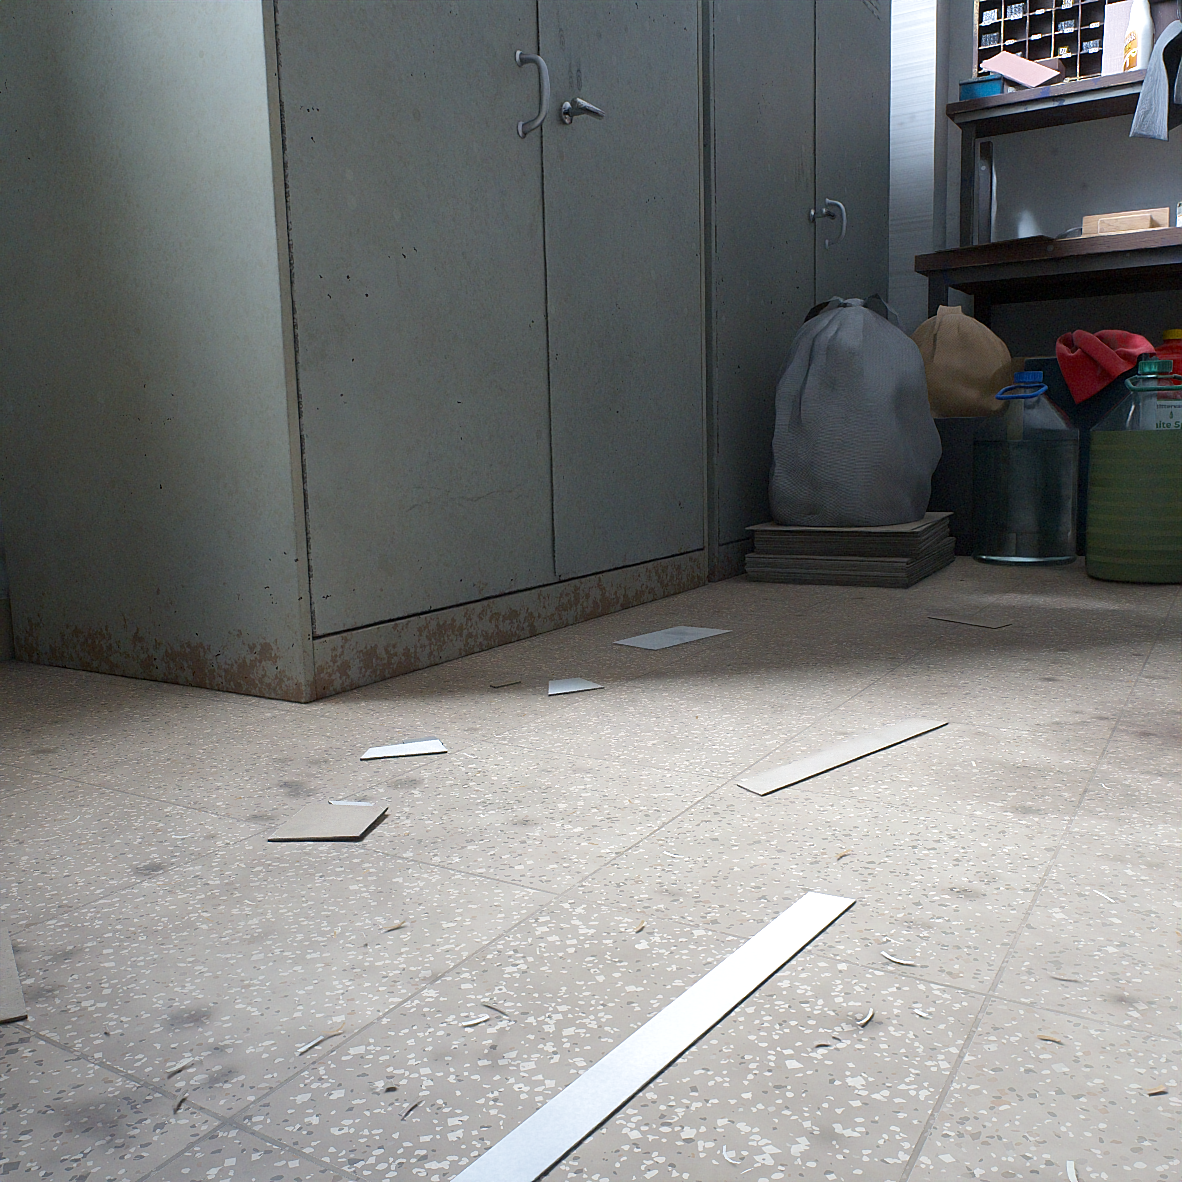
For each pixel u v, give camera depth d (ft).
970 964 1.829
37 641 4.593
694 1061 1.565
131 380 4.055
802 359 6.591
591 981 1.804
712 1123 1.423
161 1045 1.642
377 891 2.188
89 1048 1.639
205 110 3.673
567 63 4.993
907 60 9.880
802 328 6.815
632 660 4.396
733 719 3.444
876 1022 1.657
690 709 3.584
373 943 1.961
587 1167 1.343
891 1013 1.681
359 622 3.997
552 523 5.069
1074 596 5.769
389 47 3.988
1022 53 9.749
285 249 3.611
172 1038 1.661
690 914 2.047
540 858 2.339
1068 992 1.730
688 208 6.102
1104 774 2.809
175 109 3.748
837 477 6.410
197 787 2.889
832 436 6.407
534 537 4.947
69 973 1.876
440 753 3.149
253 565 3.836
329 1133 1.422
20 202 4.268
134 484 4.124
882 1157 1.348
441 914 2.074
